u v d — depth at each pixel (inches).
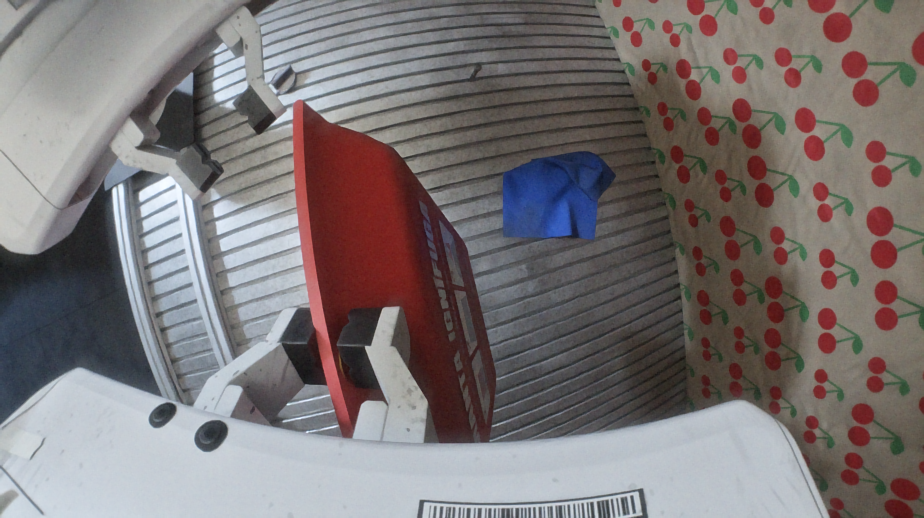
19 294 33.02
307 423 24.01
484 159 26.83
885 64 6.81
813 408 15.49
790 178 15.95
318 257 3.56
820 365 15.12
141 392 2.04
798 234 16.36
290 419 23.74
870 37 6.95
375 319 3.47
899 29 5.51
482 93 26.57
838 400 13.20
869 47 7.22
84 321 39.68
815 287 15.44
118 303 42.59
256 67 3.63
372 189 4.65
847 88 9.41
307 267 3.47
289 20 22.03
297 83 22.77
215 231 21.90
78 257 39.01
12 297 32.22
